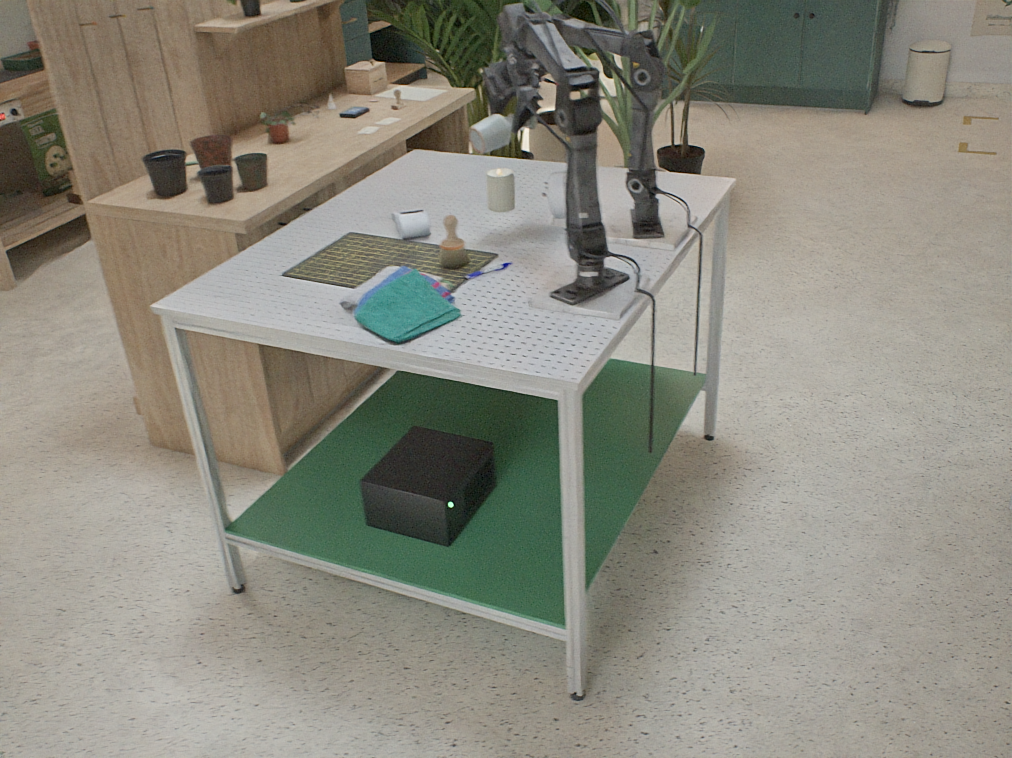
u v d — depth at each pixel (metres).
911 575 2.661
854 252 4.527
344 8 6.719
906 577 2.655
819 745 2.204
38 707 2.425
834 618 2.538
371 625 2.608
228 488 3.184
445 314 2.156
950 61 6.573
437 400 3.140
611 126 4.514
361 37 6.960
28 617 2.708
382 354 2.074
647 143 2.415
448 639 2.549
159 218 2.898
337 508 2.676
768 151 5.868
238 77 3.523
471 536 2.542
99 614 2.703
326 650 2.539
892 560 2.716
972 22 6.414
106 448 3.431
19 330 4.294
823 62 6.367
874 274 4.311
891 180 5.323
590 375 2.000
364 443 2.947
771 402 3.453
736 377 3.614
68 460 3.378
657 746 2.225
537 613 2.286
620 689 2.374
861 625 2.512
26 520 3.094
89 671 2.520
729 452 3.205
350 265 2.447
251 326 2.200
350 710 2.364
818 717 2.271
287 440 3.322
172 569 2.850
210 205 2.898
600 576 2.725
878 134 6.036
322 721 2.339
